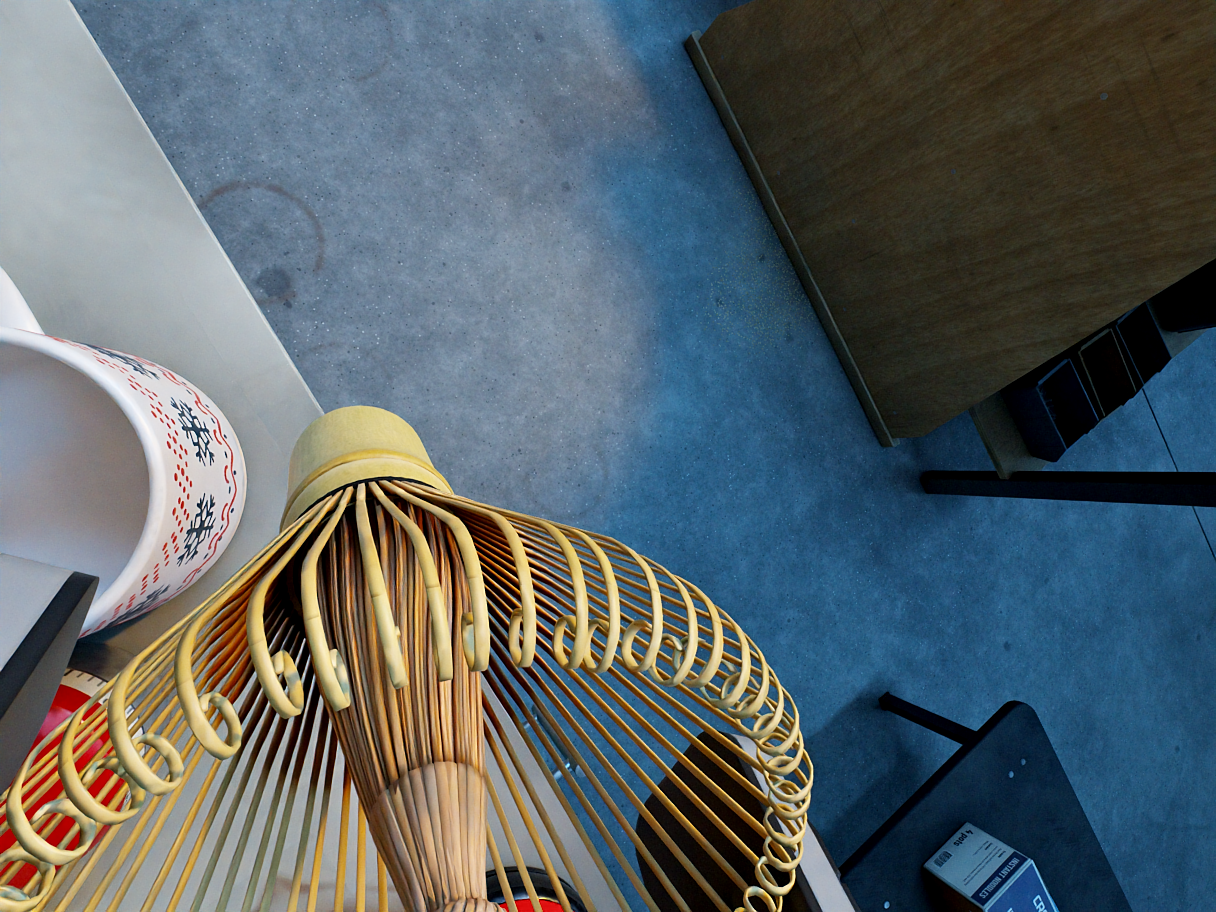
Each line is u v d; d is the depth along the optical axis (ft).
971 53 2.999
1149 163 2.659
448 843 0.189
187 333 0.878
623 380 4.197
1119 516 5.656
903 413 4.507
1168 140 2.572
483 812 0.206
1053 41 2.718
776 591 4.506
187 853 0.855
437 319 3.829
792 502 4.576
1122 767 5.546
